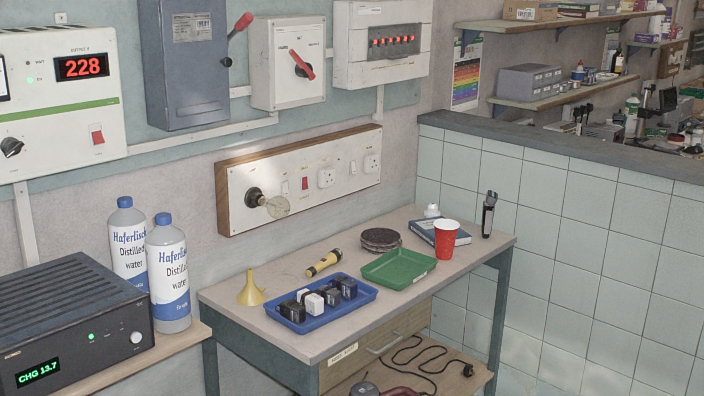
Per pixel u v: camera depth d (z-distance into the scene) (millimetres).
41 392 1088
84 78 1176
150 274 1265
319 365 1464
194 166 1599
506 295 2155
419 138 2301
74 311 1143
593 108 3488
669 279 1810
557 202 1992
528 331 2182
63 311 1141
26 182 1274
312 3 1731
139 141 1443
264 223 1756
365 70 1844
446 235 1869
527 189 2053
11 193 1257
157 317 1293
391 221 2187
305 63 1611
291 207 1821
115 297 1194
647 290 1864
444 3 2217
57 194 1350
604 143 1947
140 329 1212
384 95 2063
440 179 2282
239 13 1561
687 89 4157
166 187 1552
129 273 1355
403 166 2275
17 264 1322
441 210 2312
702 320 1774
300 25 1605
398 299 1682
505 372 2292
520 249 2126
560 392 2153
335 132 1946
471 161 2174
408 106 2208
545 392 2194
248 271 1637
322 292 1625
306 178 1834
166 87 1357
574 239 1983
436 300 2433
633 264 1873
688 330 1807
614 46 3230
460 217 2262
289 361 1493
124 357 1200
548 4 2410
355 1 1771
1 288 1215
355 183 2010
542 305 2119
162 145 1476
